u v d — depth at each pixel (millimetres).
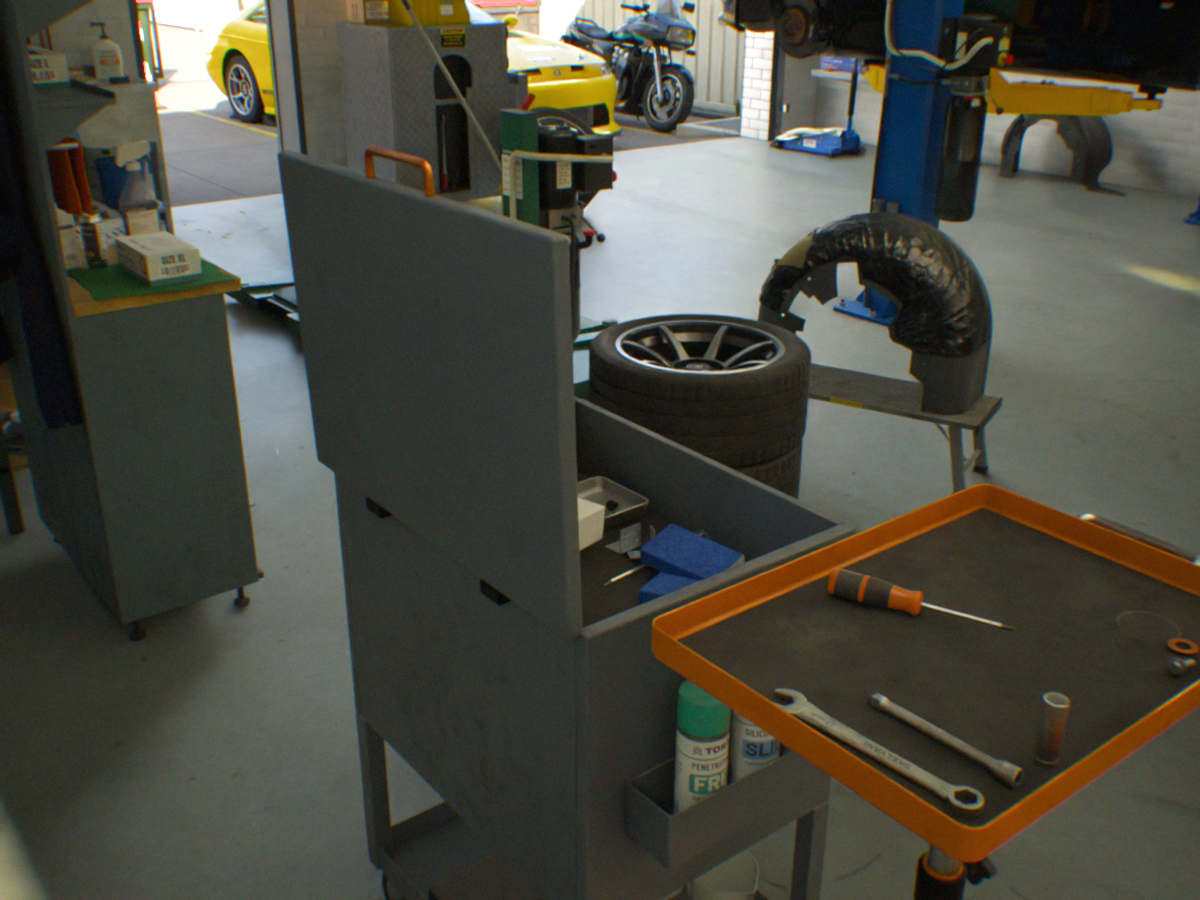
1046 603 1254
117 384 2812
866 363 5099
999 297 6045
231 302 5919
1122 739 1003
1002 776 978
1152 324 5629
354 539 1832
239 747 2670
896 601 1226
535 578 1366
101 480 2861
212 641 3071
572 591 1323
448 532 1514
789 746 1032
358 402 1628
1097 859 2354
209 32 11635
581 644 1373
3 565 3439
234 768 2603
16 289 3060
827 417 4522
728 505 1802
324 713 2788
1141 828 2436
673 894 2048
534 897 1997
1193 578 1275
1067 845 2390
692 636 1192
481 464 1395
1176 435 4369
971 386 3840
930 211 5484
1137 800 2515
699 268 6557
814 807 1779
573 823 1491
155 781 2562
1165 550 1329
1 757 2635
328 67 7996
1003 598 1263
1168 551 1326
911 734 1047
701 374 3380
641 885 1574
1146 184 8665
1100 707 1084
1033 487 3950
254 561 3187
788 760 1541
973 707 1084
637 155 9960
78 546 3213
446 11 7288
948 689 1110
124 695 2852
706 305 5897
